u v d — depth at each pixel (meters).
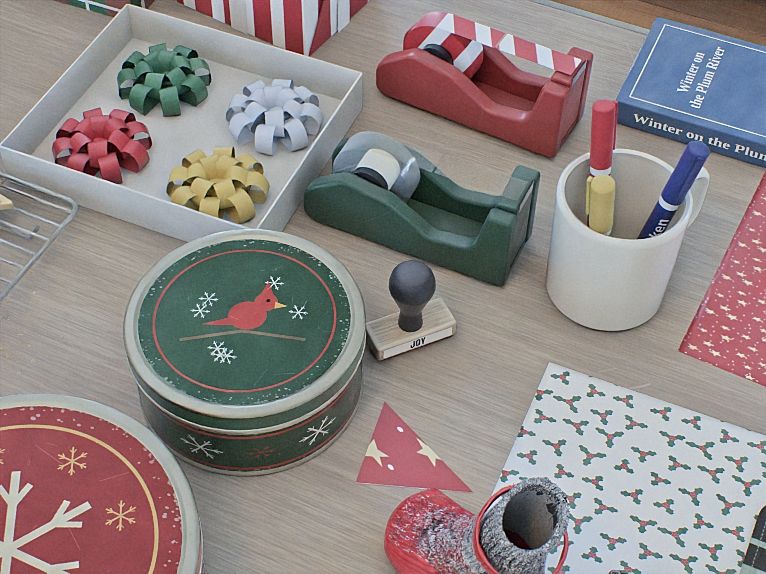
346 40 1.029
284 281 0.781
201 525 0.746
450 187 0.884
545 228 0.901
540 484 0.635
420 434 0.788
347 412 0.780
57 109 0.951
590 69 0.931
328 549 0.737
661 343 0.837
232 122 0.937
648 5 2.257
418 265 0.789
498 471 0.772
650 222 0.809
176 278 0.781
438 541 0.702
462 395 0.808
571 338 0.838
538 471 0.772
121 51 1.012
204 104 0.973
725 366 0.825
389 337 0.816
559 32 1.039
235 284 0.779
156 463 0.685
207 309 0.766
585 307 0.825
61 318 0.843
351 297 0.773
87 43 1.022
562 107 0.902
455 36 0.931
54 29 1.033
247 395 0.726
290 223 0.900
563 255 0.809
